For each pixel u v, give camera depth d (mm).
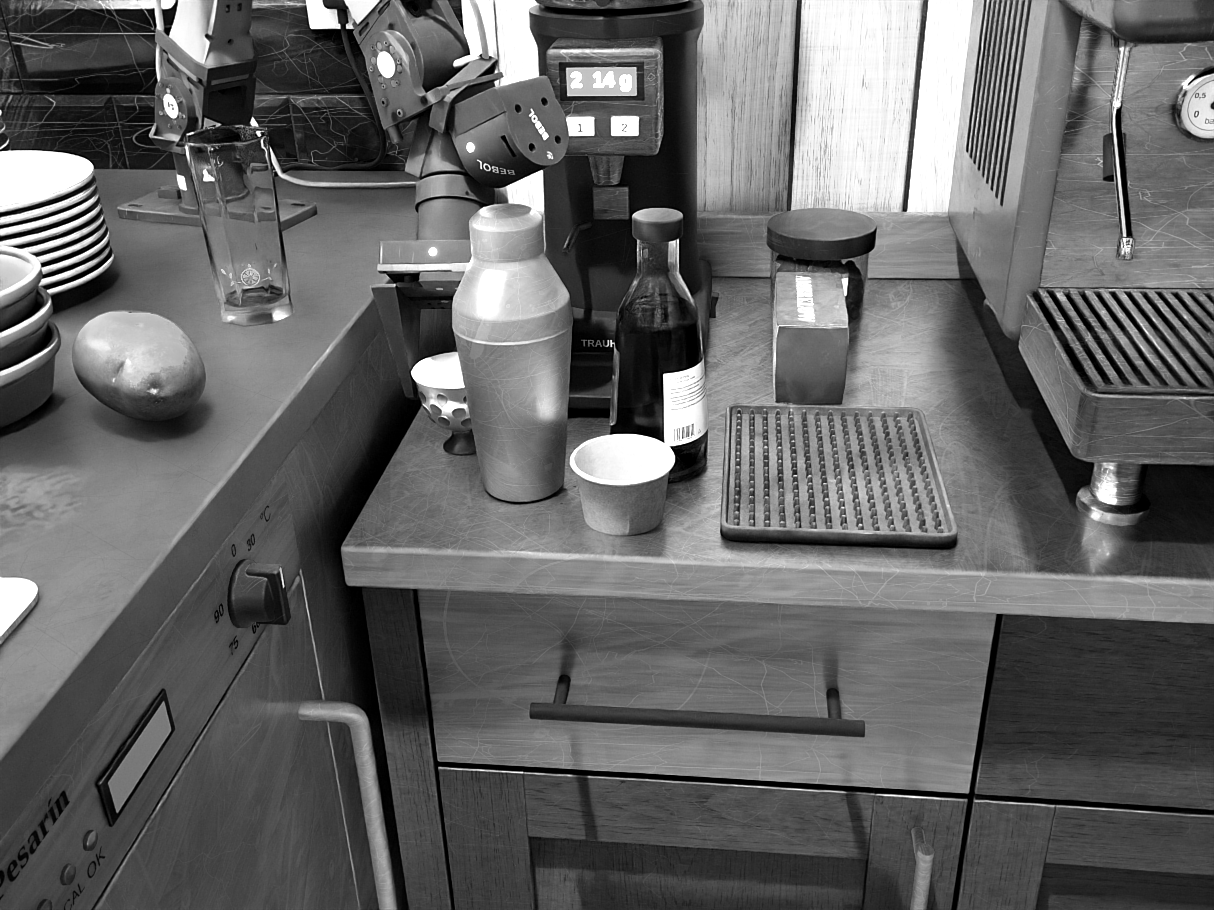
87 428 749
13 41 1293
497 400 819
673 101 1008
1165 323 905
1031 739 870
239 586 699
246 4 1032
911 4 1170
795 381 992
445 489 890
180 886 650
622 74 929
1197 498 848
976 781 896
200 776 669
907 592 787
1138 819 894
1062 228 877
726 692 882
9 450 725
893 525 804
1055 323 914
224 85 1065
